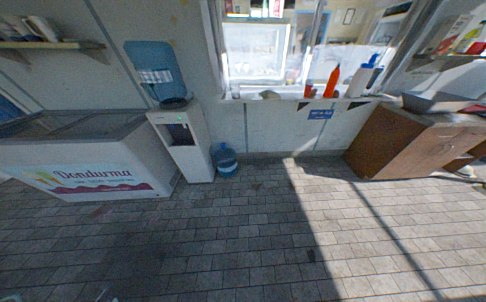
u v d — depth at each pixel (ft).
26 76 3.354
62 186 3.649
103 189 3.877
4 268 3.075
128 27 2.869
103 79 3.512
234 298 2.749
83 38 2.941
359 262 3.234
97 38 2.957
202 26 2.935
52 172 3.239
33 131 3.533
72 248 3.391
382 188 4.952
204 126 4.263
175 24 2.885
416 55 3.463
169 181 4.439
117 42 3.025
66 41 2.556
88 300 2.706
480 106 3.943
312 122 4.912
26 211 4.125
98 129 4.142
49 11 2.639
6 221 3.887
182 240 3.558
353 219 4.044
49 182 3.494
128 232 3.695
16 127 3.276
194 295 2.776
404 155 3.998
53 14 2.670
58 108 3.953
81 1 2.579
